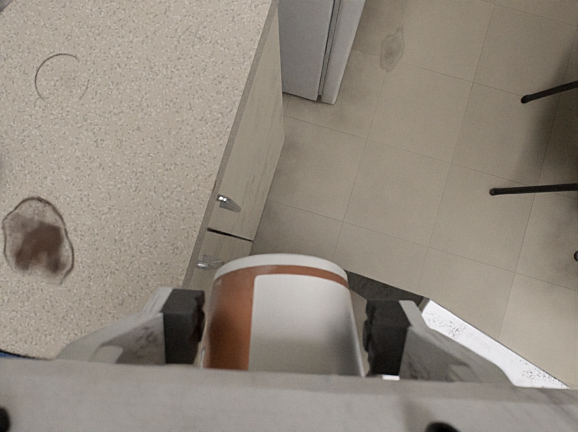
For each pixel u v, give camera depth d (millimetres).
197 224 389
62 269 387
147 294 384
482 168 1304
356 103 1328
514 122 1315
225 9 406
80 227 390
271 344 110
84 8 409
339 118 1325
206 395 67
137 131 397
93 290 385
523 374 351
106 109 400
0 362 72
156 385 68
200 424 61
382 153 1313
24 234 390
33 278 387
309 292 120
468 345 354
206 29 405
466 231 1288
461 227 1290
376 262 1285
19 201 394
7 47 407
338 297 126
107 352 87
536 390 74
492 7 1347
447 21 1346
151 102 399
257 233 1299
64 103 401
